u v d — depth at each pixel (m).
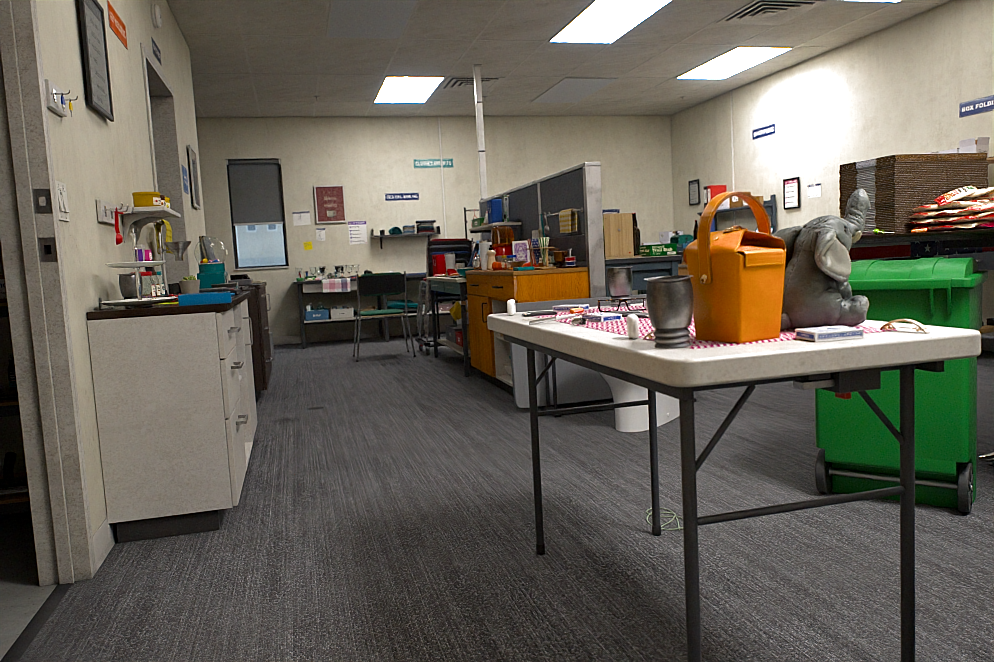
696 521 1.317
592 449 3.527
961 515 2.458
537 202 5.516
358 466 3.449
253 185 9.047
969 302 2.370
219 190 8.907
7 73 2.147
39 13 2.273
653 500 2.415
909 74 6.353
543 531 2.325
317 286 8.571
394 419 4.442
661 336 1.322
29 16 2.162
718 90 8.847
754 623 1.830
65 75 2.499
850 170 3.239
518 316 2.196
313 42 6.105
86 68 2.707
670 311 1.301
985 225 2.666
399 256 9.508
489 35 6.172
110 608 2.104
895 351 1.276
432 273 7.276
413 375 6.125
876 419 2.549
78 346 2.407
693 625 1.330
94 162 2.789
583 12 5.679
